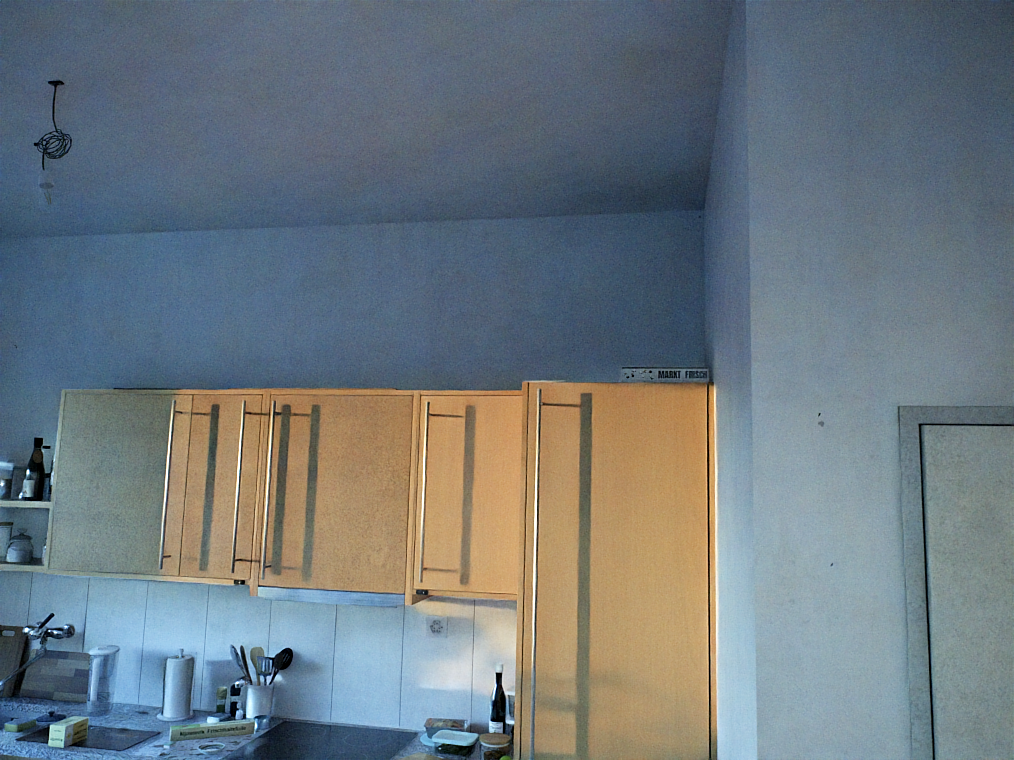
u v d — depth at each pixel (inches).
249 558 125.30
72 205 138.75
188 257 150.50
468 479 120.18
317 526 123.83
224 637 138.55
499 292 137.62
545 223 137.68
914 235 59.83
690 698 100.75
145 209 139.77
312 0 77.96
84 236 155.66
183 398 131.34
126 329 151.01
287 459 126.31
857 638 56.88
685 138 105.99
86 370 151.50
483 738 115.22
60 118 105.16
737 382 72.34
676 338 130.65
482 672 129.15
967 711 53.94
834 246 60.85
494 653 129.19
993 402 57.23
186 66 91.05
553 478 107.87
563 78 91.41
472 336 137.49
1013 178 59.01
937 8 61.76
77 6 80.02
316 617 135.82
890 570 57.06
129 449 132.01
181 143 111.93
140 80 94.54
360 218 141.40
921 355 58.59
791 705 57.12
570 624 104.85
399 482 122.21
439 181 123.26
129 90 97.05
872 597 57.05
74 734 118.14
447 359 137.81
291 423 127.00
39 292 155.94
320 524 123.78
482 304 137.92
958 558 55.30
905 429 57.69
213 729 122.86
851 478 58.39
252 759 113.19
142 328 150.37
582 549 105.85
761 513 59.28
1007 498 55.21
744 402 66.06
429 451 121.95
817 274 60.82
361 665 133.18
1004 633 54.14
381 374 139.80
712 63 87.36
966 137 60.05
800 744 56.67
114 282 152.92
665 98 95.40
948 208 59.61
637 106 97.56
